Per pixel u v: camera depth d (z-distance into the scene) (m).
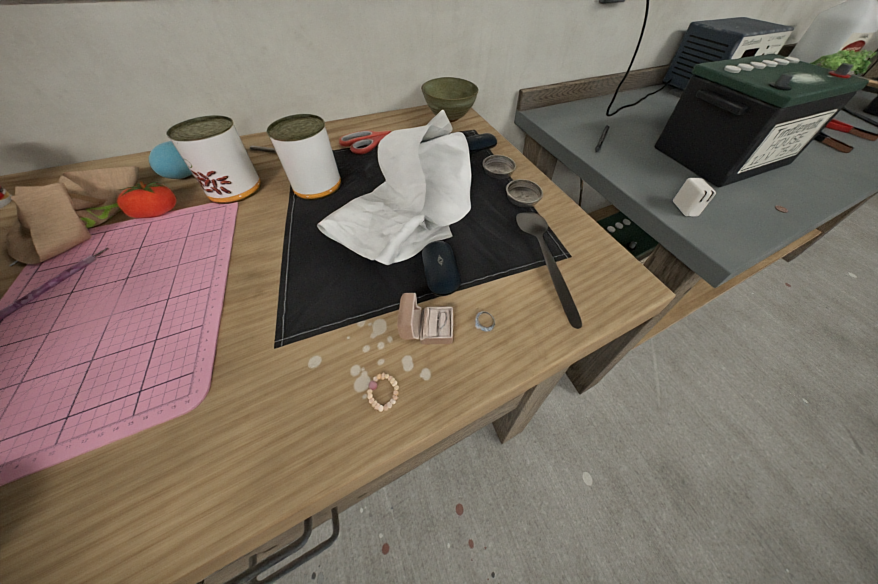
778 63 0.635
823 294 1.386
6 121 0.464
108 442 0.249
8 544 0.209
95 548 0.209
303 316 0.336
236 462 0.245
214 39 0.509
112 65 0.476
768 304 1.337
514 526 0.811
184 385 0.281
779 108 0.520
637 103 0.940
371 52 0.627
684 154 0.684
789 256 1.504
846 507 0.862
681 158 0.693
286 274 0.375
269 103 0.603
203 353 0.302
